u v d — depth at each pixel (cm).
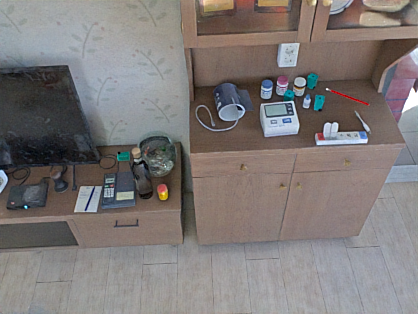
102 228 197.8
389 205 239.3
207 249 223.4
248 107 169.1
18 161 193.9
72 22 160.7
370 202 193.7
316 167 171.9
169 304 204.4
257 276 212.9
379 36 136.4
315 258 218.7
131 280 212.9
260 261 218.3
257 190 182.3
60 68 155.2
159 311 202.3
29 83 159.9
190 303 204.5
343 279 210.9
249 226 205.0
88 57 173.1
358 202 193.2
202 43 135.3
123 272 215.9
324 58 177.0
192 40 134.3
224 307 202.9
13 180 199.9
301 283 210.0
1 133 179.6
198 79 182.4
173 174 200.2
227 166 168.8
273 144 161.9
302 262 217.4
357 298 204.4
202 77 181.7
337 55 176.1
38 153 190.3
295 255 220.1
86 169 203.4
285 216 199.6
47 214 186.8
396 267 214.5
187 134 210.8
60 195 193.5
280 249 222.5
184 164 228.7
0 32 162.5
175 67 179.0
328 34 134.9
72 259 221.3
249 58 175.2
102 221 193.2
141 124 203.9
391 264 215.7
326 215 200.6
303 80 175.5
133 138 211.2
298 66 179.5
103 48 170.1
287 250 222.1
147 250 223.8
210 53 172.4
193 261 219.1
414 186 247.6
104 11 157.8
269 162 168.1
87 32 164.2
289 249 222.4
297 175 175.5
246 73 181.1
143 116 199.9
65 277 214.7
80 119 175.4
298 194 186.1
